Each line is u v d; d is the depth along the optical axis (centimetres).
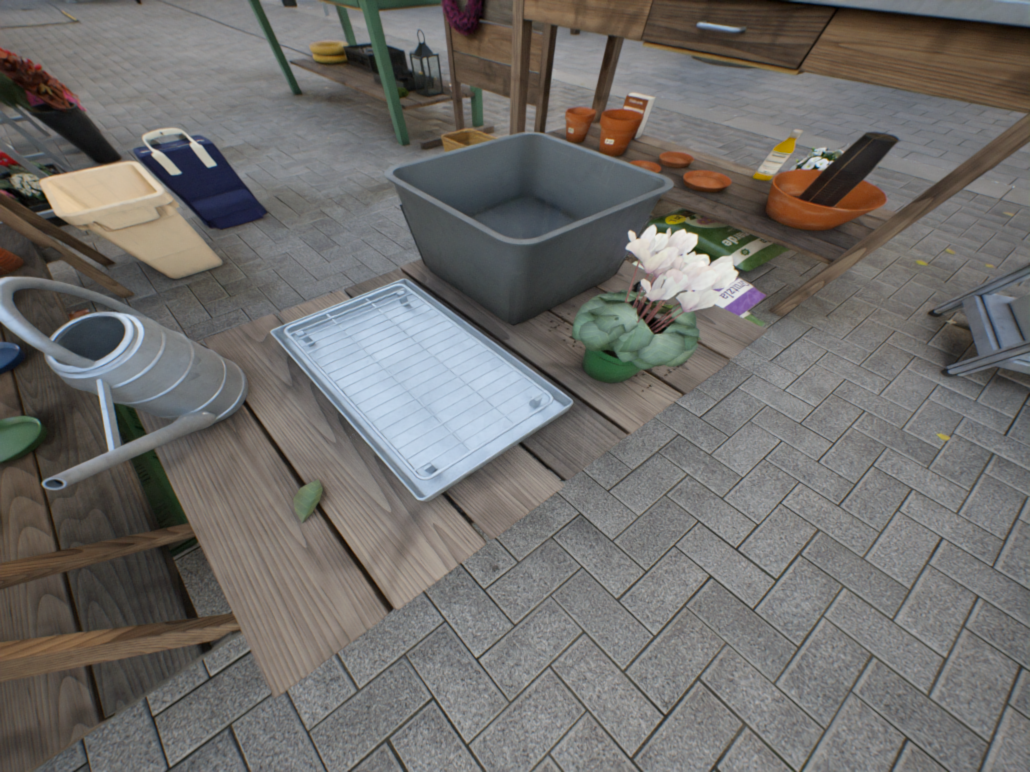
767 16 80.0
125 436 94.8
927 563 79.5
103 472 63.9
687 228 145.1
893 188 189.0
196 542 79.6
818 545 81.2
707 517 84.6
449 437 43.2
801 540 81.8
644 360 36.1
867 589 75.9
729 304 85.4
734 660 68.4
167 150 131.0
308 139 220.9
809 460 93.7
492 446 42.6
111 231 111.3
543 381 45.2
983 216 171.9
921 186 190.7
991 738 62.6
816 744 61.9
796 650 69.8
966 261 149.9
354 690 65.3
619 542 81.0
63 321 87.0
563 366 50.5
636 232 51.5
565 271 48.5
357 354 51.1
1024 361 98.6
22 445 66.3
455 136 201.4
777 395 106.4
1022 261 149.7
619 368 42.5
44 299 91.8
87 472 25.3
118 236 113.4
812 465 92.9
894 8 66.5
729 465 92.6
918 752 61.1
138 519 59.1
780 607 73.7
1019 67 63.4
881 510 86.0
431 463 40.2
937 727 63.0
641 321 36.1
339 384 47.9
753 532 83.1
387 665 67.5
